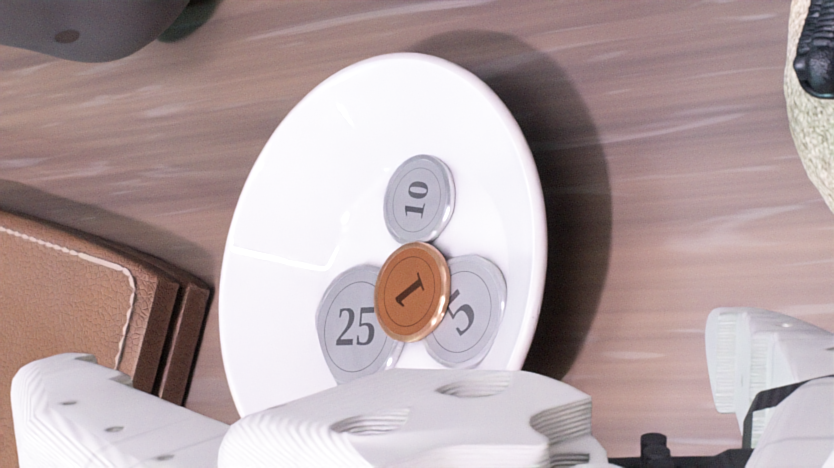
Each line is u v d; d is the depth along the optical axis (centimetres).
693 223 34.9
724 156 34.7
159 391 43.0
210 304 43.5
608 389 35.6
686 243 35.0
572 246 36.7
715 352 21.9
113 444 18.0
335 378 39.0
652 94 36.1
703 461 15.4
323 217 39.9
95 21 42.2
